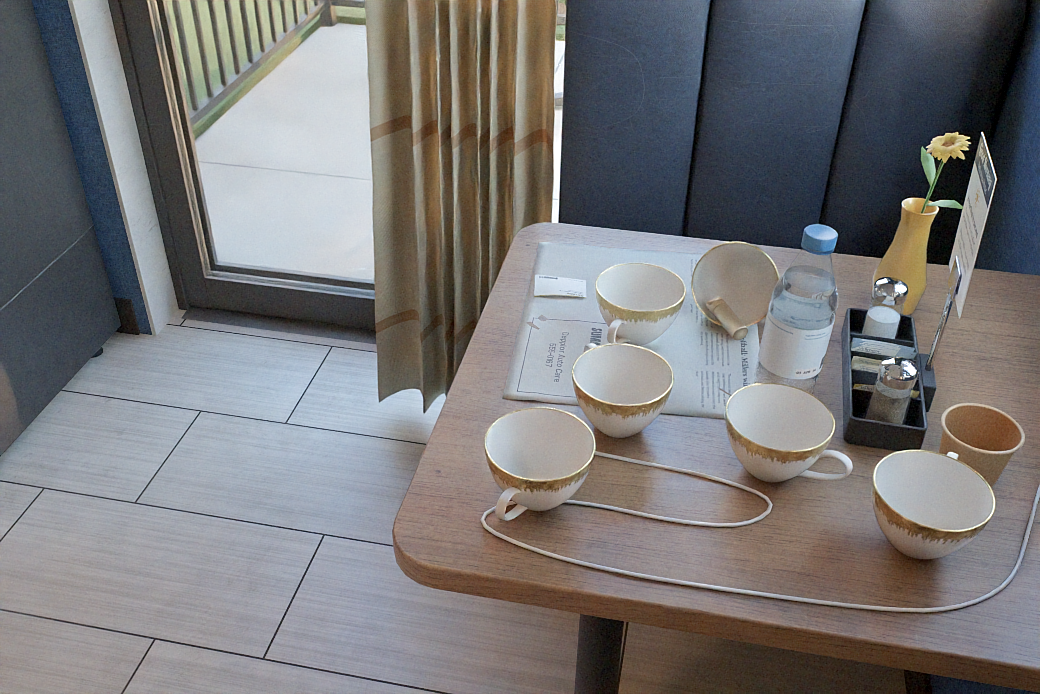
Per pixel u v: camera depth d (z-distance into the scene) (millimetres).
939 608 846
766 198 1712
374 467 2076
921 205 1152
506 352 1136
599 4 1582
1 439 2021
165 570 1851
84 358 2266
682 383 1092
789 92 1599
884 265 1178
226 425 2178
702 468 986
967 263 947
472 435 1022
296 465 2079
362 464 2083
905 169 1632
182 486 2027
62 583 1825
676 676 1677
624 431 986
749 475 978
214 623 1756
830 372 1111
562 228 1363
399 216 1972
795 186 1691
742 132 1653
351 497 2006
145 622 1757
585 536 913
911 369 970
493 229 1892
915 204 1154
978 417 983
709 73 1623
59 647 1714
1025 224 1394
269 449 2118
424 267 1979
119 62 2144
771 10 1535
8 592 1808
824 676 1679
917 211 1157
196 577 1839
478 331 1168
